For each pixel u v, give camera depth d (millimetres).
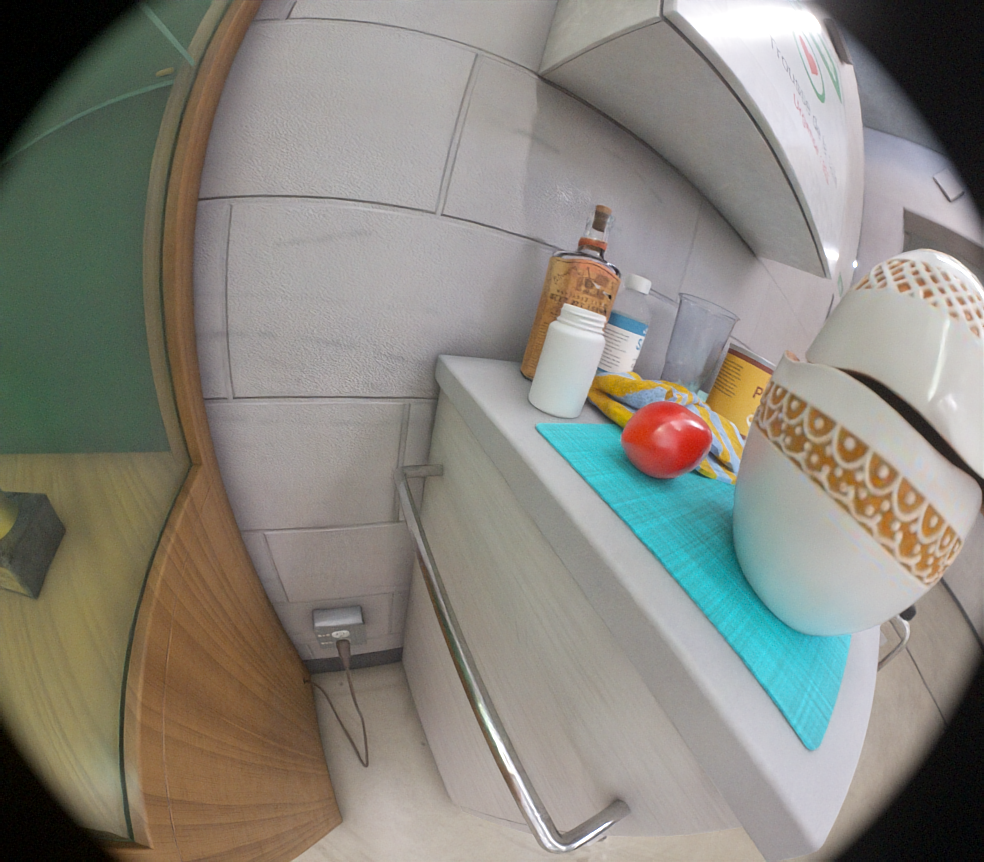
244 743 171
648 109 187
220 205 173
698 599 107
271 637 400
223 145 141
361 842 294
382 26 117
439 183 239
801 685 62
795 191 173
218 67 75
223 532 291
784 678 67
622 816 85
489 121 213
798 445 84
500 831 373
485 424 234
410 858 282
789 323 648
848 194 463
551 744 163
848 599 55
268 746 221
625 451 188
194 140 109
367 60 140
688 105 149
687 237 364
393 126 192
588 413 276
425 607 458
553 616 175
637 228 332
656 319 430
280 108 143
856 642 73
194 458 244
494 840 349
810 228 222
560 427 229
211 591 227
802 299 622
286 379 288
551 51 158
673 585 116
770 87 81
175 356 192
